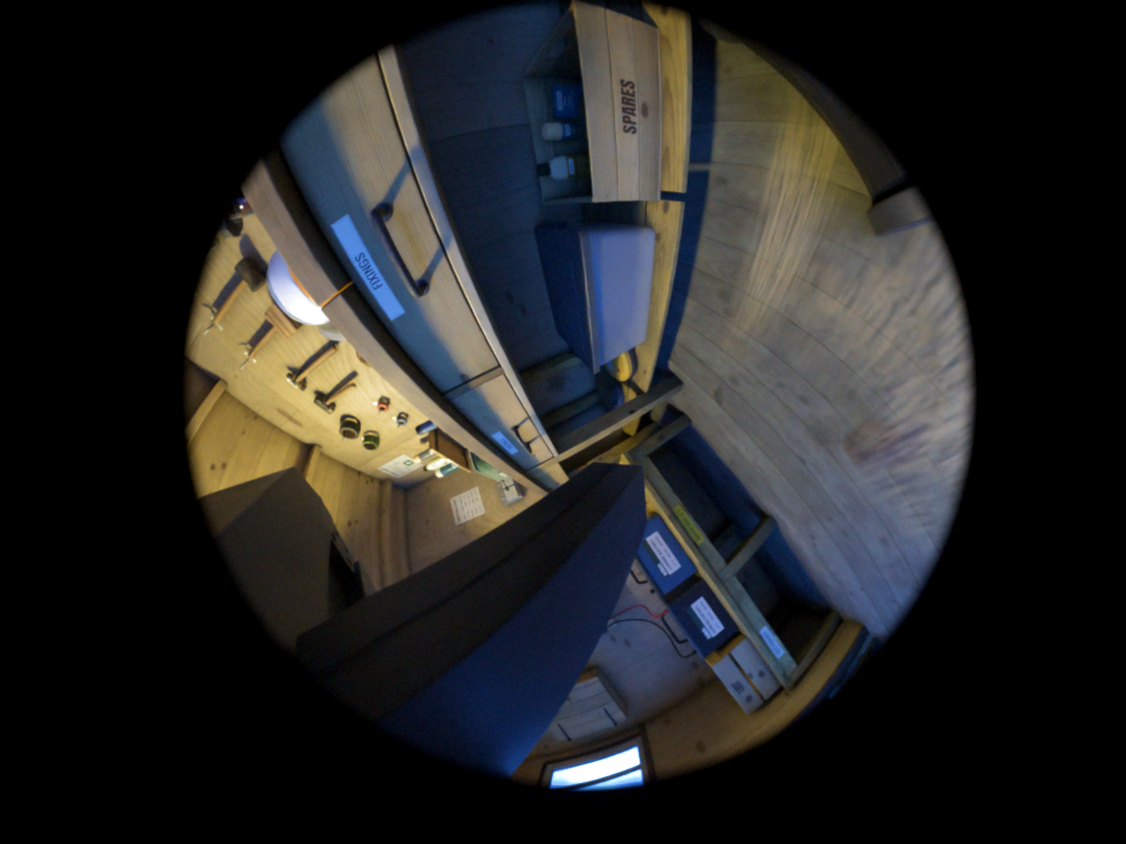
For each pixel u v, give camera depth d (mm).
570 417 1585
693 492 1132
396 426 878
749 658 297
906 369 131
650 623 699
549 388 1338
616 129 216
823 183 139
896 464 162
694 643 424
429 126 230
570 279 505
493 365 369
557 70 168
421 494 1263
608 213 546
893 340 148
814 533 422
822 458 387
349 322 158
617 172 290
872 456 230
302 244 75
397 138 78
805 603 421
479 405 419
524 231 626
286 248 64
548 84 211
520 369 1105
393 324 221
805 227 231
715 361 711
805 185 174
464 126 275
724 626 440
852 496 286
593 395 1575
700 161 335
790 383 448
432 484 1315
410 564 925
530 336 989
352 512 723
